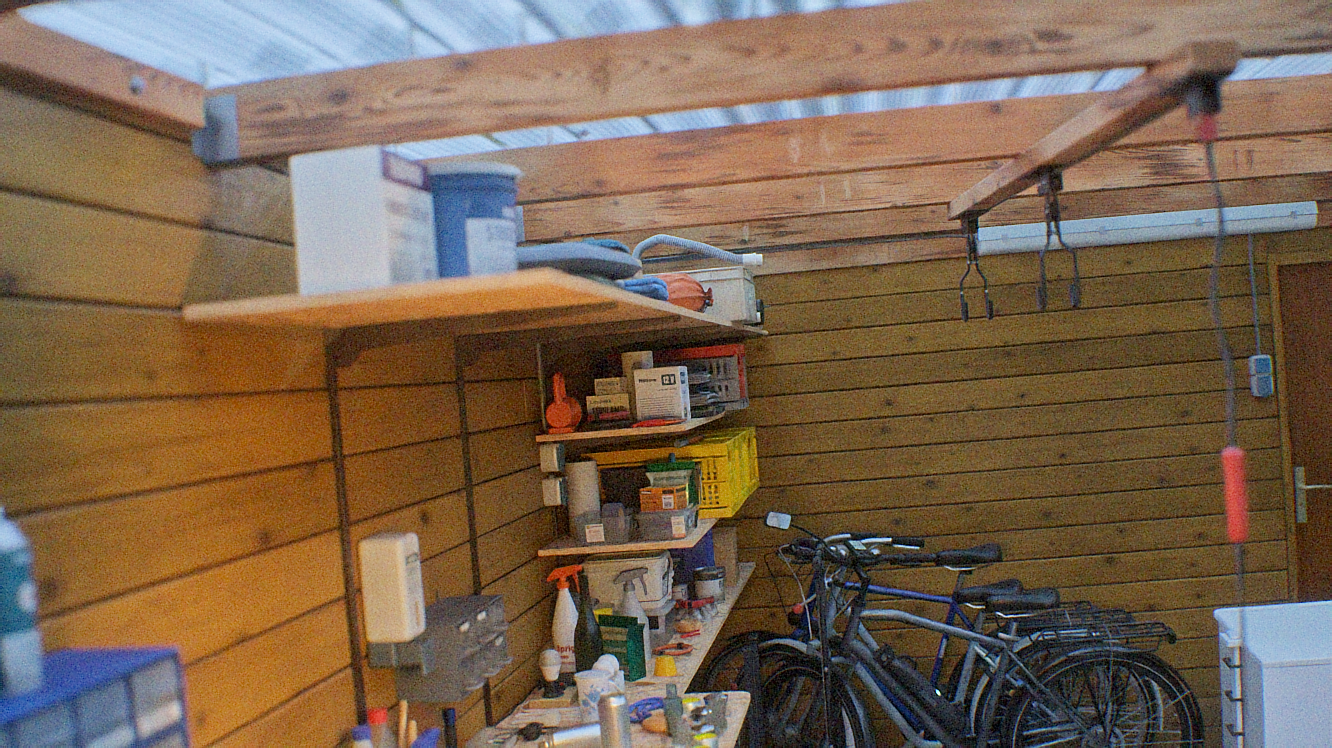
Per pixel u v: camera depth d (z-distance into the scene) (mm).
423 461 2920
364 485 2570
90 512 1643
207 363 1984
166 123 1906
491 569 3362
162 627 1791
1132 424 5437
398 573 2487
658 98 1913
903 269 5575
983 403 5532
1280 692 3455
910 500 5585
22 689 1304
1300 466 5366
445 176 2088
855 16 1871
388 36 1977
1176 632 5419
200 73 2032
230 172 2104
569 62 1931
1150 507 5430
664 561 4019
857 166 2755
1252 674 3597
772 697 5296
